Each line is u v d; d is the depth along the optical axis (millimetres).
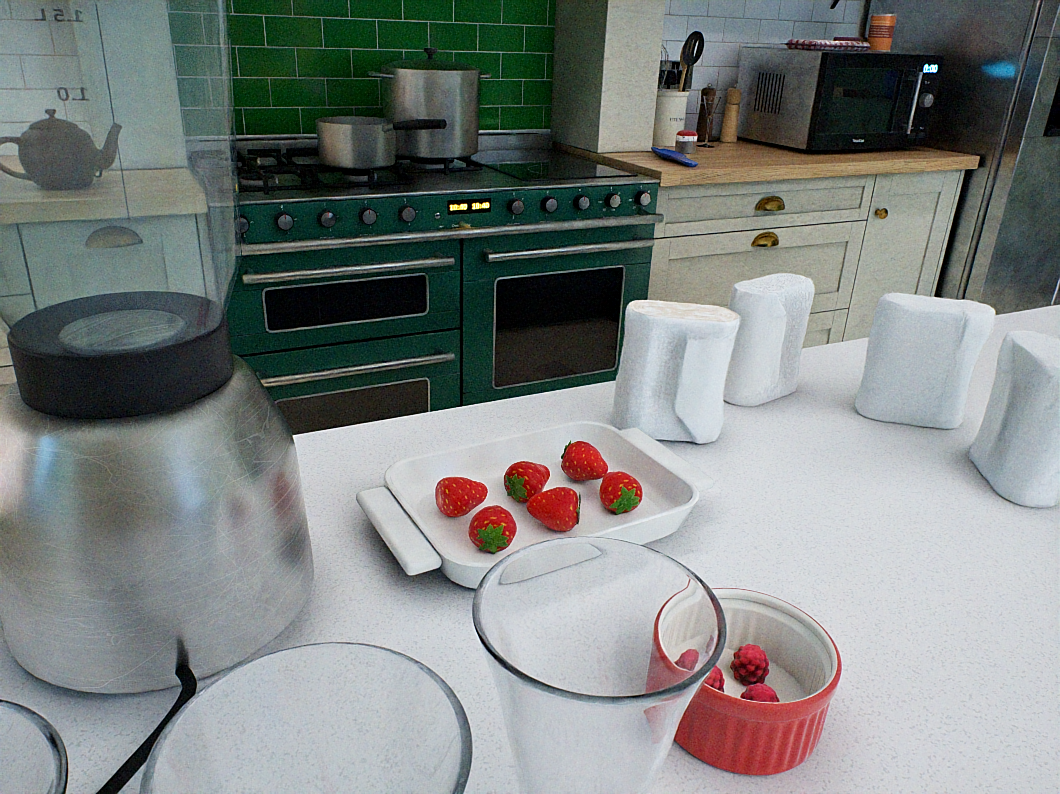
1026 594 537
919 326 729
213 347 417
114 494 385
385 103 2028
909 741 421
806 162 2348
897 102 2556
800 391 831
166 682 421
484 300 2020
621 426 715
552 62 2508
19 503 387
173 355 395
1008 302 2802
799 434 741
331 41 2210
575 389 816
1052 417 607
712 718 390
